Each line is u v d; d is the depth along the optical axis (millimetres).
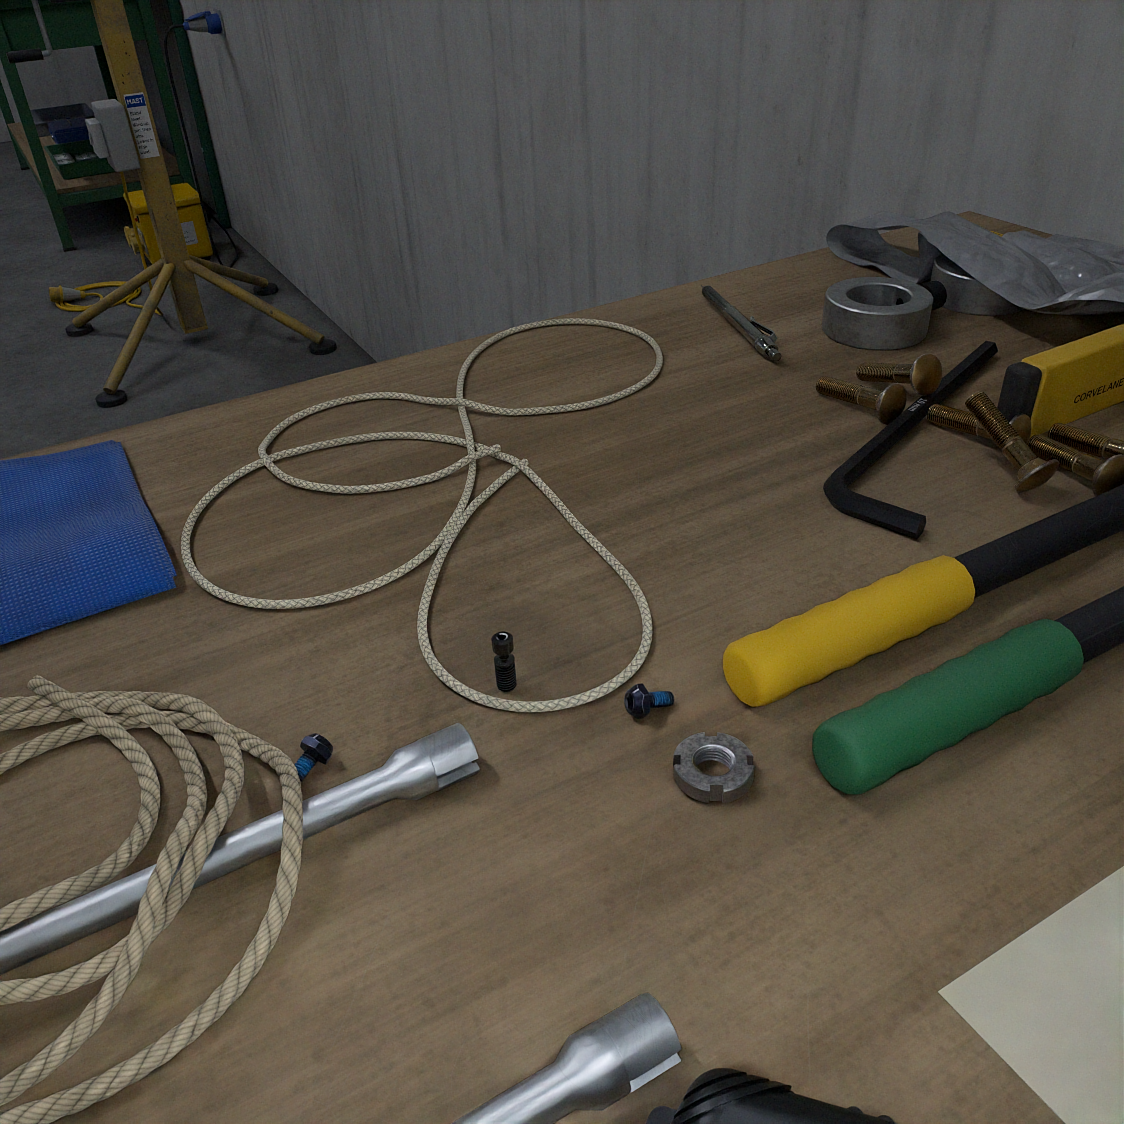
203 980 291
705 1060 265
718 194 1271
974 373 601
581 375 623
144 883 303
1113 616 377
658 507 492
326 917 306
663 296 729
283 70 2724
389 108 2145
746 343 653
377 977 289
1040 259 734
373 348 2820
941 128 950
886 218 767
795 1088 258
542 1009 279
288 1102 261
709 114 1237
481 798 343
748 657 360
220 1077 267
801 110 1100
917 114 969
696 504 493
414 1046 271
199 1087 265
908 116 979
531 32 1541
